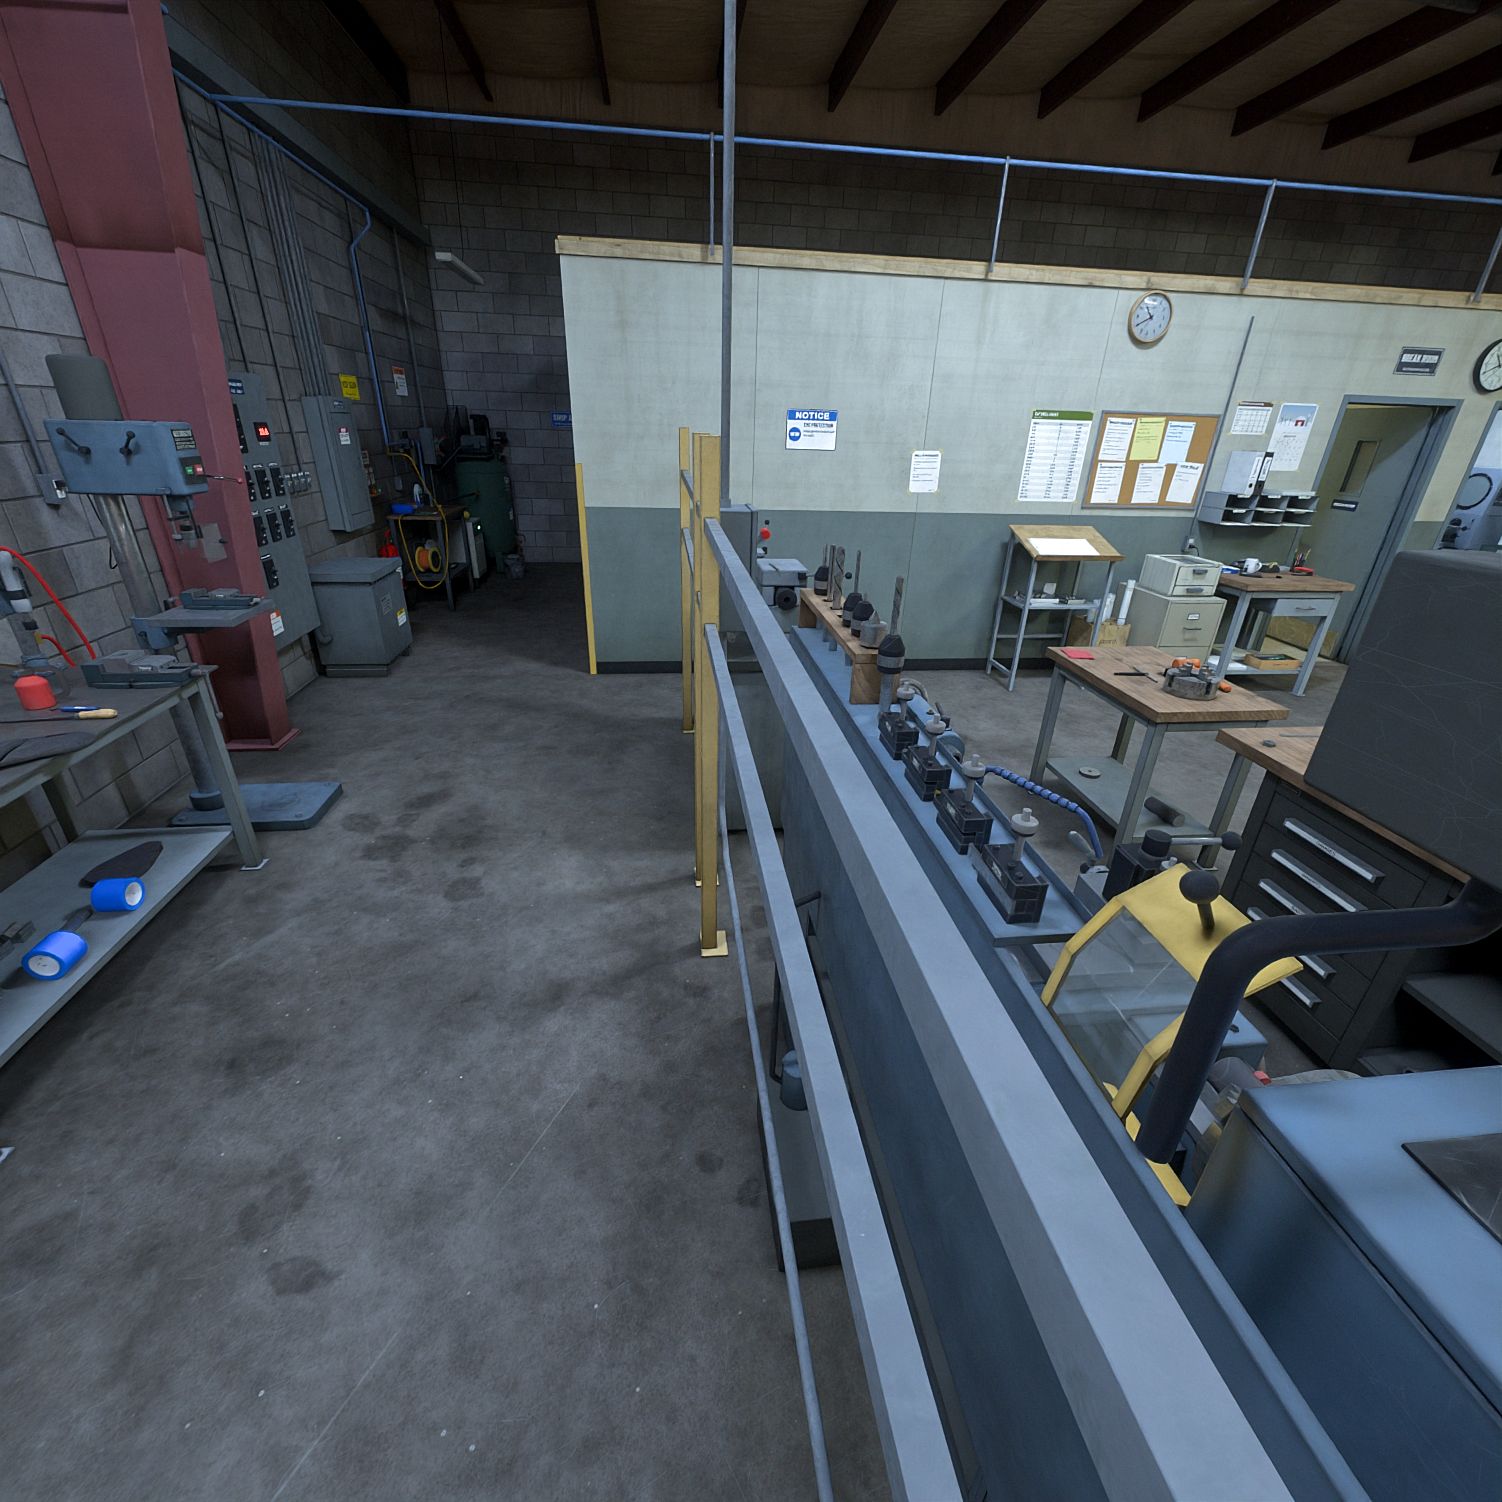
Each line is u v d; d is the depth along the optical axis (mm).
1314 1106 547
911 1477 407
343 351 5791
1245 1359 419
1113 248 8732
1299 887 2185
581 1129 1963
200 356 3259
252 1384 1430
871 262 4478
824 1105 627
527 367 8530
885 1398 439
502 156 7652
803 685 734
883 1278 501
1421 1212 474
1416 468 5641
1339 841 2051
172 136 3004
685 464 3813
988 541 5370
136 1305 1549
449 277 8056
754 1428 1390
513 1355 1487
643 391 4654
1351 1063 2029
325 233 5528
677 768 4013
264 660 3937
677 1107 2034
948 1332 886
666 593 5247
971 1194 805
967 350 4781
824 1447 1039
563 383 8648
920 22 6477
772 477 4983
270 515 4251
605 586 5171
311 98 5358
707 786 2339
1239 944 445
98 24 2822
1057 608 5153
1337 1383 486
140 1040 2193
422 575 6935
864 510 5159
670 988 2459
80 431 2614
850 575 2877
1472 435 5468
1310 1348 506
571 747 4226
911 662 5723
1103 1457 211
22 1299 1553
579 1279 1621
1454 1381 412
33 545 2881
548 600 7572
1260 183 4504
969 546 5370
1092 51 7031
